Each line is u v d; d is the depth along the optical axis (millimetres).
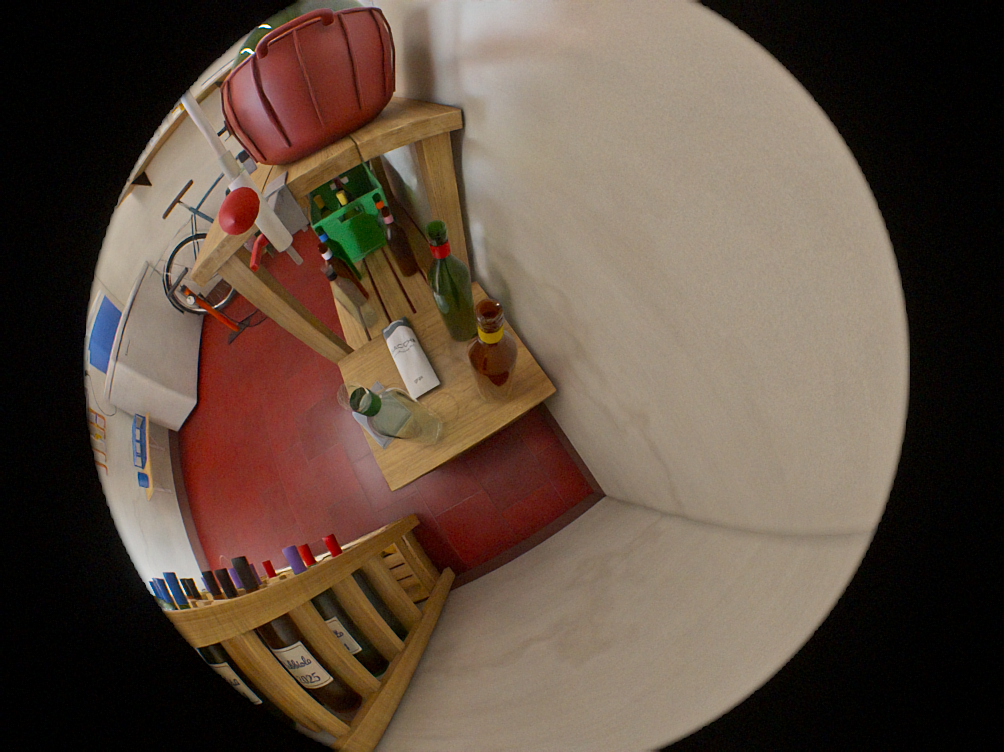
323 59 86
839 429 52
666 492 337
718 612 98
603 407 421
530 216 308
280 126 144
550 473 784
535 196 272
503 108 199
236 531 619
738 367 147
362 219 778
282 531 667
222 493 681
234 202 94
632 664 106
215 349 978
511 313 596
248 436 804
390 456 487
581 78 107
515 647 228
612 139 137
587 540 475
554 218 270
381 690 118
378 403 266
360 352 570
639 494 441
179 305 702
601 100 114
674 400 244
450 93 239
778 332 100
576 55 88
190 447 739
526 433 832
